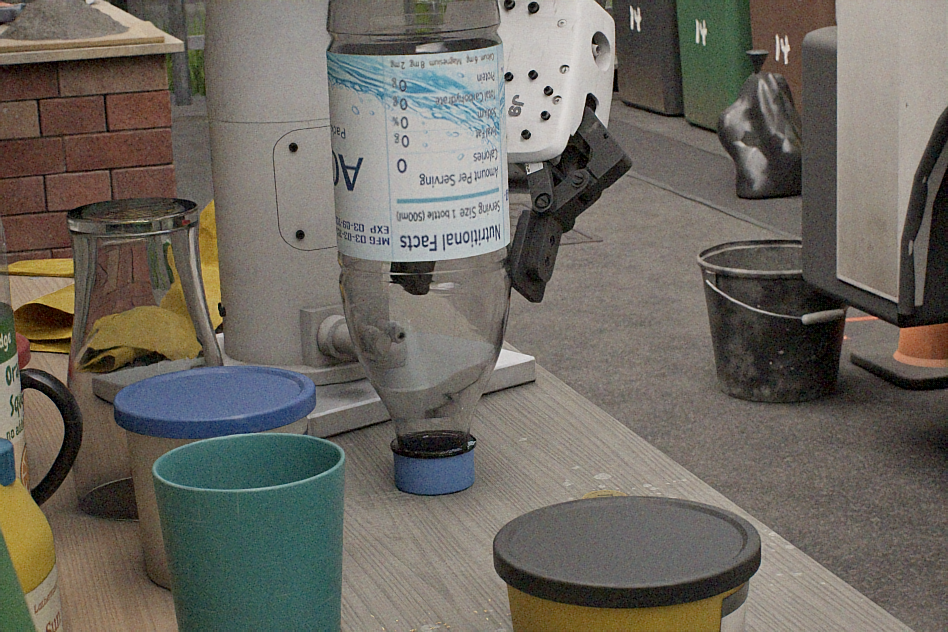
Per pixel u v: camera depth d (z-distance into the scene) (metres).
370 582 0.935
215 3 1.178
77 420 0.993
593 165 1.061
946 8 3.004
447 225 0.998
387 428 1.174
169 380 0.971
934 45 3.048
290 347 1.217
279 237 1.202
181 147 7.385
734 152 5.984
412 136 0.986
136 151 3.477
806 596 0.897
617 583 0.754
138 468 0.927
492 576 0.936
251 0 1.167
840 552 3.093
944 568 3.009
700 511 0.833
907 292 3.212
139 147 3.477
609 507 0.843
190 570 0.768
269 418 0.908
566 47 1.079
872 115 3.256
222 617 0.768
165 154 3.493
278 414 0.911
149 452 0.917
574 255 5.268
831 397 3.901
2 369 0.856
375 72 0.982
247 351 1.228
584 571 0.773
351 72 0.990
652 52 7.622
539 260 1.053
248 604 0.765
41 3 3.488
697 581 0.757
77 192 3.463
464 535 0.992
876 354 4.106
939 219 3.245
